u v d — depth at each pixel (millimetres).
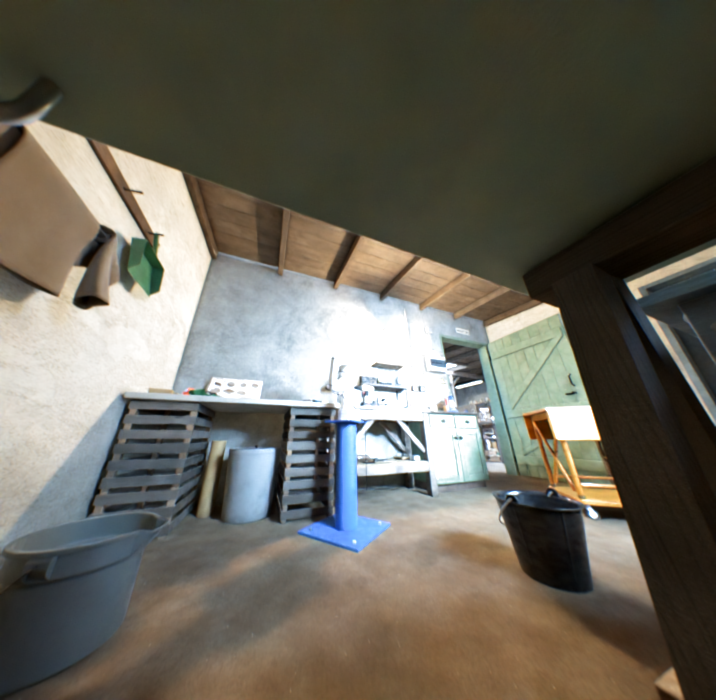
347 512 1218
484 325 3807
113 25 129
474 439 2393
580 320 246
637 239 223
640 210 224
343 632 586
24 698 439
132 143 181
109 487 1105
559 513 780
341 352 2582
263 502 1421
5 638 461
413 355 2894
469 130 174
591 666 497
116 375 1162
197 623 615
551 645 548
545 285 297
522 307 3247
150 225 1274
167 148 184
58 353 834
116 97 157
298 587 762
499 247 281
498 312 3521
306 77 148
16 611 477
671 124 171
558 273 284
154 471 1561
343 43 136
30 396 756
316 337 2524
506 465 3112
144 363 1400
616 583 779
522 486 2319
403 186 213
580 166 197
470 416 2474
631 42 135
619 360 209
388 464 1864
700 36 133
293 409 1569
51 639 483
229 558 947
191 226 1796
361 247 2273
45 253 628
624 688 454
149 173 1205
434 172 202
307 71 146
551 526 780
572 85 152
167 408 1300
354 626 604
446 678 473
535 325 2970
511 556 957
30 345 735
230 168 198
